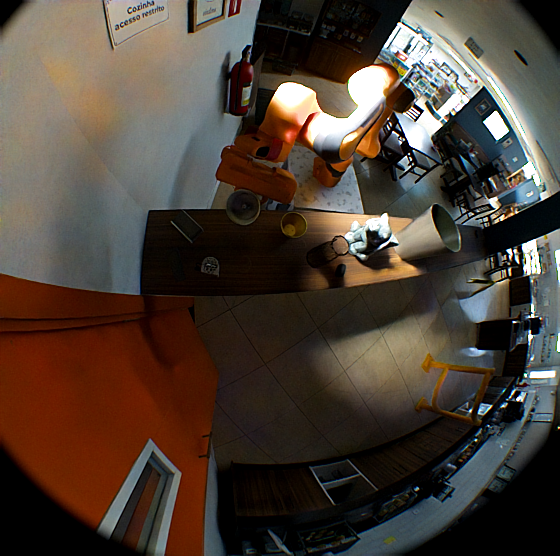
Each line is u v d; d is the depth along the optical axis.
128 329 0.516
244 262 0.716
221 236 0.728
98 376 0.261
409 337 1.845
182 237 0.695
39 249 0.170
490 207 1.964
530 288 2.115
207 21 0.434
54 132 0.166
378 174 2.500
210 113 1.034
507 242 0.959
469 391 1.728
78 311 0.253
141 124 0.461
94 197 0.342
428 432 1.203
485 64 1.212
